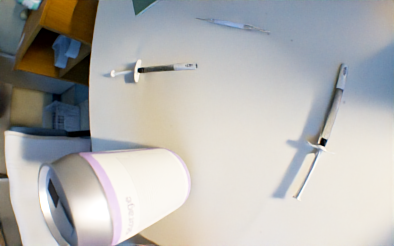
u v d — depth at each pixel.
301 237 0.125
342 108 0.122
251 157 0.152
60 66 0.751
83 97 1.473
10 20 0.564
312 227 0.122
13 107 1.163
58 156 0.401
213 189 0.163
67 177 0.073
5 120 1.047
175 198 0.136
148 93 0.202
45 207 0.084
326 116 0.128
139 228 0.101
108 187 0.084
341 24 0.123
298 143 0.137
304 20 0.138
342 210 0.113
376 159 0.104
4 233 0.750
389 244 0.082
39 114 1.443
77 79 0.932
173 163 0.150
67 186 0.069
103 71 0.242
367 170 0.107
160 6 0.209
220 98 0.167
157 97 0.196
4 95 1.053
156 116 0.194
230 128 0.162
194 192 0.170
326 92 0.129
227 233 0.153
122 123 0.215
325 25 0.130
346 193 0.113
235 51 0.165
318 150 0.124
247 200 0.149
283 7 0.147
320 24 0.132
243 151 0.155
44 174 0.084
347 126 0.119
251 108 0.155
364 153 0.110
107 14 0.260
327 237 0.114
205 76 0.175
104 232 0.073
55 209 0.080
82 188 0.074
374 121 0.108
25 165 0.303
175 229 0.175
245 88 0.159
